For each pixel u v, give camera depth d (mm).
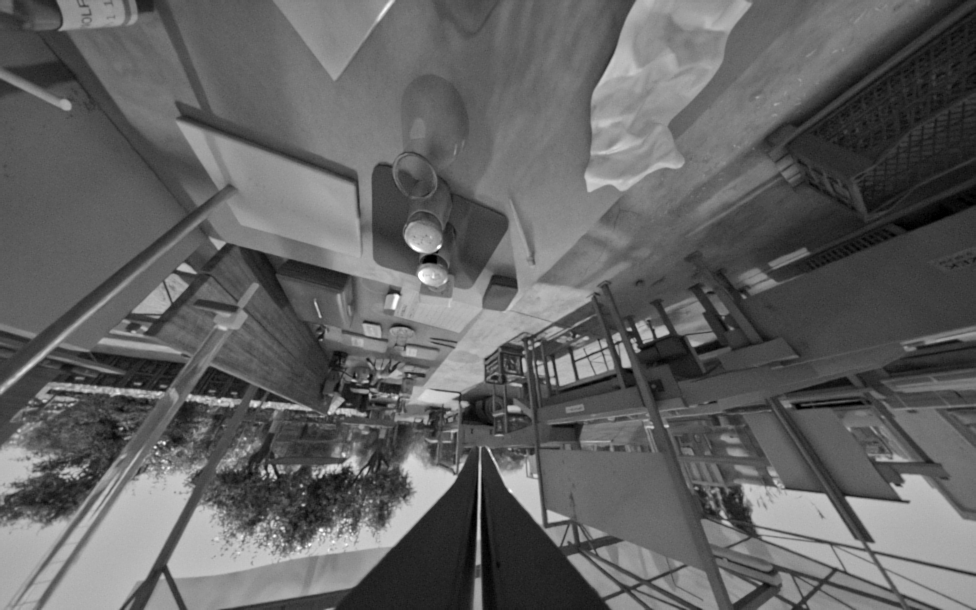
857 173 614
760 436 1214
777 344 952
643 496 1111
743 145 846
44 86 182
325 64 189
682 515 948
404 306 731
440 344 1006
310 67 196
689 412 1491
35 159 187
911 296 713
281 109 223
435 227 237
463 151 260
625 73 181
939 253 681
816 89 692
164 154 259
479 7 166
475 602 2444
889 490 848
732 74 192
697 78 184
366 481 9422
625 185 259
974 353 1268
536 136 244
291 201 304
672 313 2008
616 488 1250
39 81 179
